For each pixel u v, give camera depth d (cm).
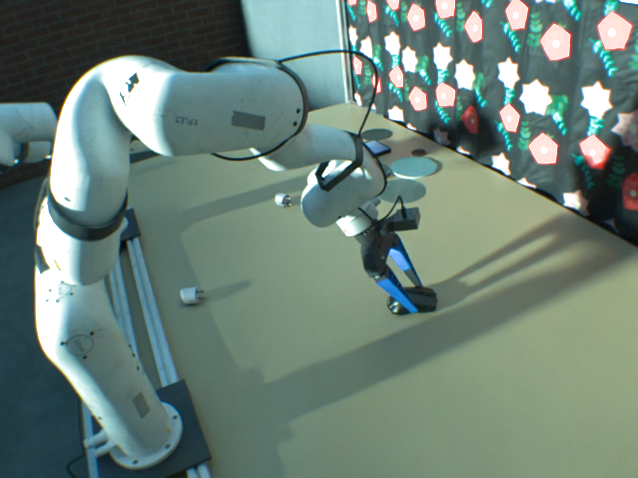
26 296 234.7
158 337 91.3
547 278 96.7
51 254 48.9
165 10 360.1
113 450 65.5
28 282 245.7
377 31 172.4
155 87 40.9
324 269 108.7
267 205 137.2
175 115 42.0
